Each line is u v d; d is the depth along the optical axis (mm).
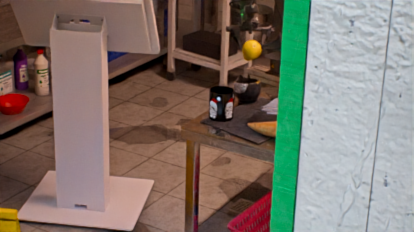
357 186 1279
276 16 3287
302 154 1313
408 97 1192
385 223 1274
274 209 1368
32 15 3756
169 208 4074
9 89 4937
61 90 3774
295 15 1240
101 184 3922
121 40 3823
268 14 5861
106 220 3904
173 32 5572
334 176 1295
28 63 5466
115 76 5757
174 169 4466
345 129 1260
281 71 1282
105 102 3821
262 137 2889
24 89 5101
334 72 1240
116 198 4103
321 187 1314
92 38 3662
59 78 3754
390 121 1218
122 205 4040
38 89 5009
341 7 1203
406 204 1246
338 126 1265
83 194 3956
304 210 1343
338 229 1321
